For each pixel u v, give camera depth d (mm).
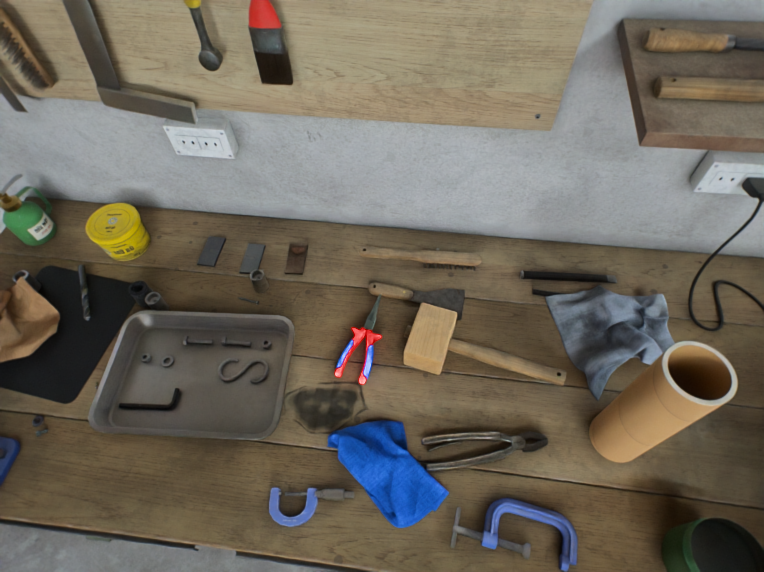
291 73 799
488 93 822
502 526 827
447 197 1069
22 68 841
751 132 580
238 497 864
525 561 799
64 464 904
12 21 799
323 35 775
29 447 923
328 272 1111
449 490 859
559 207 1050
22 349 1003
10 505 870
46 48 866
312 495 849
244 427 927
